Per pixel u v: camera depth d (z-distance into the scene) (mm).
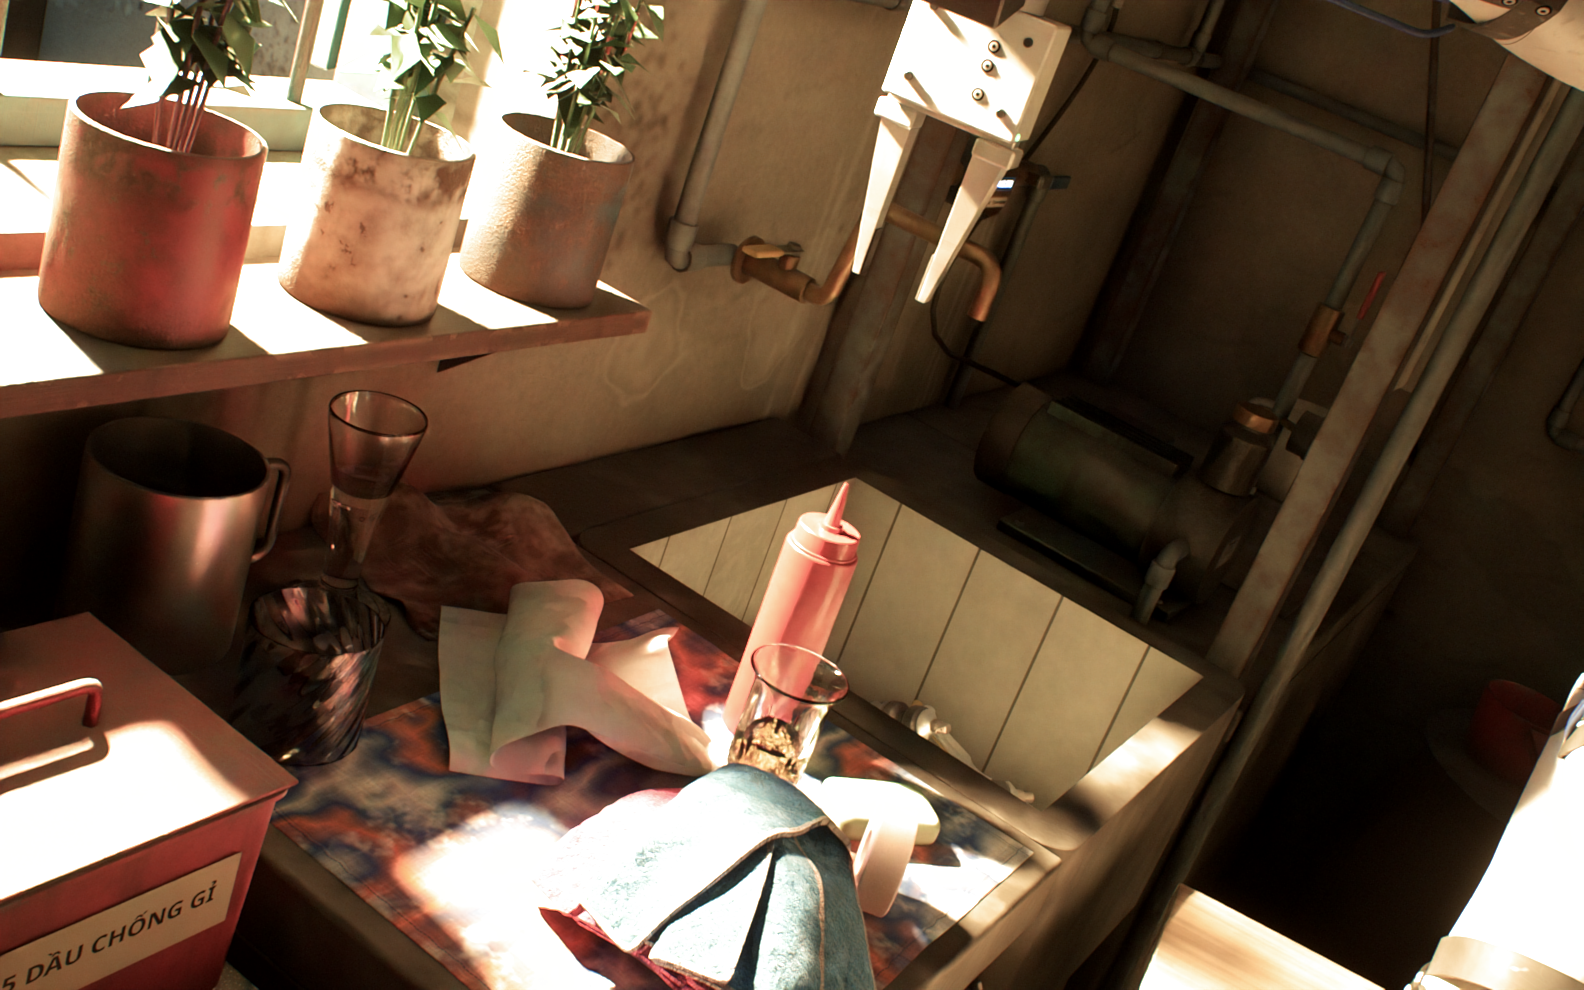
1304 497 1564
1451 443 2304
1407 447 1505
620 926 890
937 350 2127
